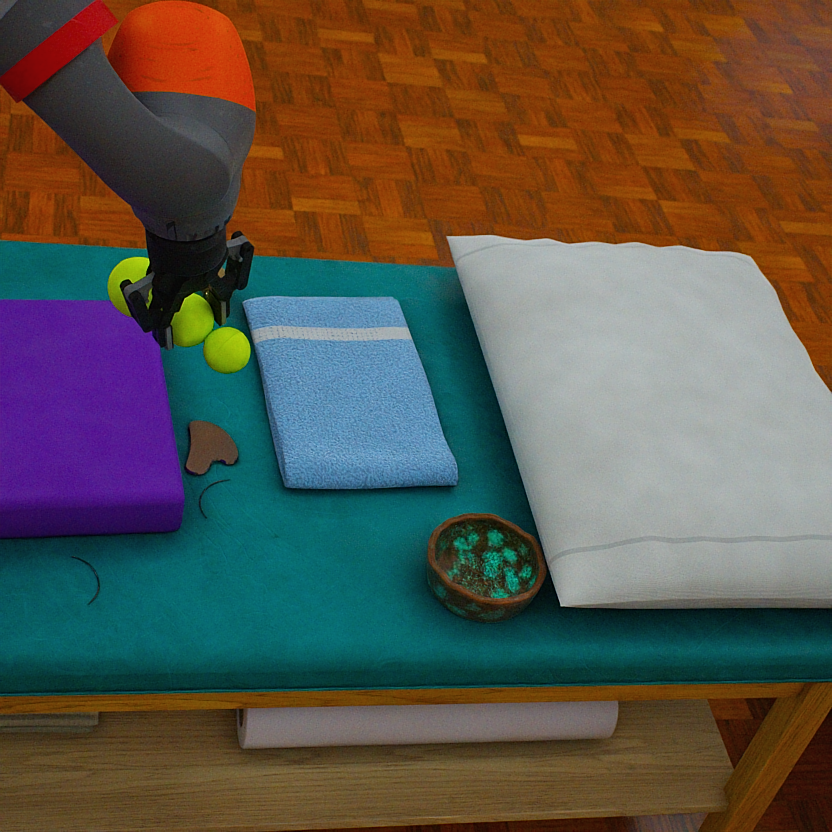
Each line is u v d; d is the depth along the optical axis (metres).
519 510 1.655
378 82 3.633
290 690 1.466
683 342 1.759
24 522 1.455
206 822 1.750
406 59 3.755
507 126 3.595
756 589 1.543
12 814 1.707
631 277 1.848
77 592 1.440
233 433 1.657
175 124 1.134
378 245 3.094
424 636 1.489
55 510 1.453
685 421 1.641
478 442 1.730
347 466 1.617
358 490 1.628
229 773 1.808
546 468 1.596
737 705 2.323
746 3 4.478
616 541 1.525
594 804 1.882
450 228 3.199
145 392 1.592
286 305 1.820
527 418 1.656
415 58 3.769
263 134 3.339
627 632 1.549
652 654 1.544
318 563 1.533
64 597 1.432
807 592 1.560
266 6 3.822
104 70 1.095
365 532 1.581
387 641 1.475
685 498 1.566
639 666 1.546
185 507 1.555
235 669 1.433
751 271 1.975
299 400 1.691
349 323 1.823
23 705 1.516
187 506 1.557
